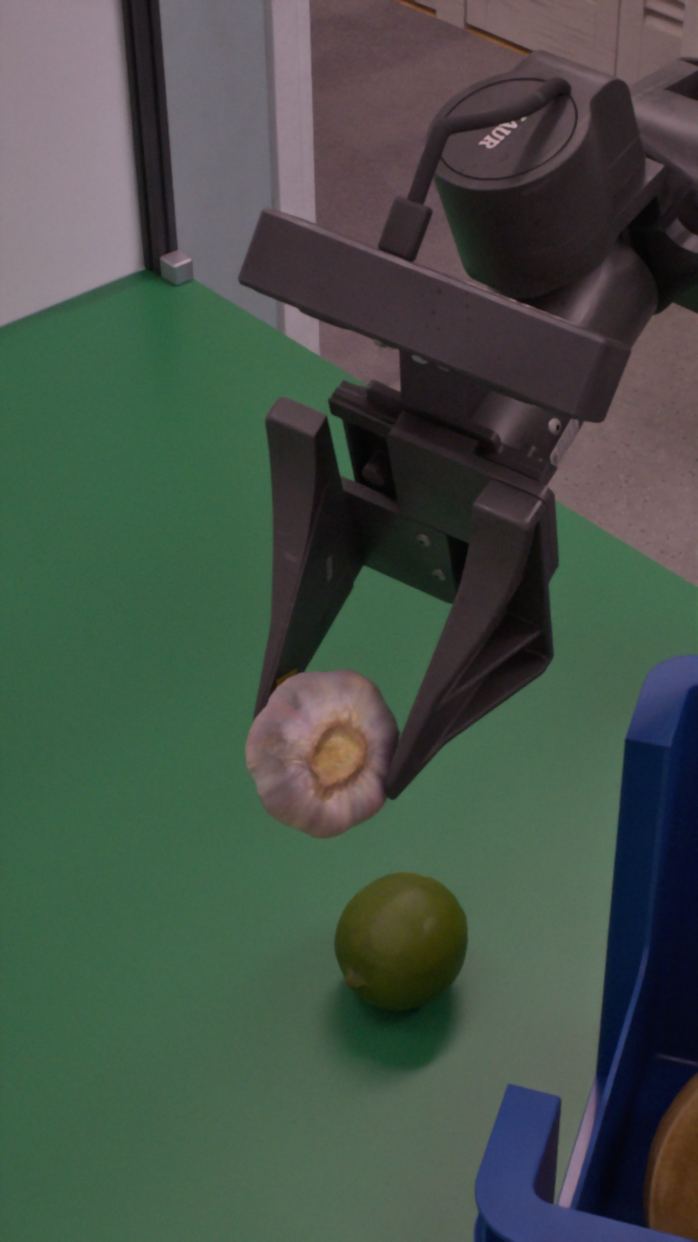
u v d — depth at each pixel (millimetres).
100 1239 932
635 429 3074
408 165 3748
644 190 737
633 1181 944
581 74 712
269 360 1507
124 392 1477
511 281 727
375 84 4016
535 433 734
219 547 1332
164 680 1231
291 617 742
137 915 1084
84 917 1084
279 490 730
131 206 1578
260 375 1491
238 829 1133
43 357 1516
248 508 1365
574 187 700
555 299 748
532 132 702
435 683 720
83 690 1225
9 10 1427
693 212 765
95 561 1323
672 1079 989
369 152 3791
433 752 748
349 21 4252
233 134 2573
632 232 779
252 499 1373
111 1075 1003
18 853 1121
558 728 1192
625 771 844
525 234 707
